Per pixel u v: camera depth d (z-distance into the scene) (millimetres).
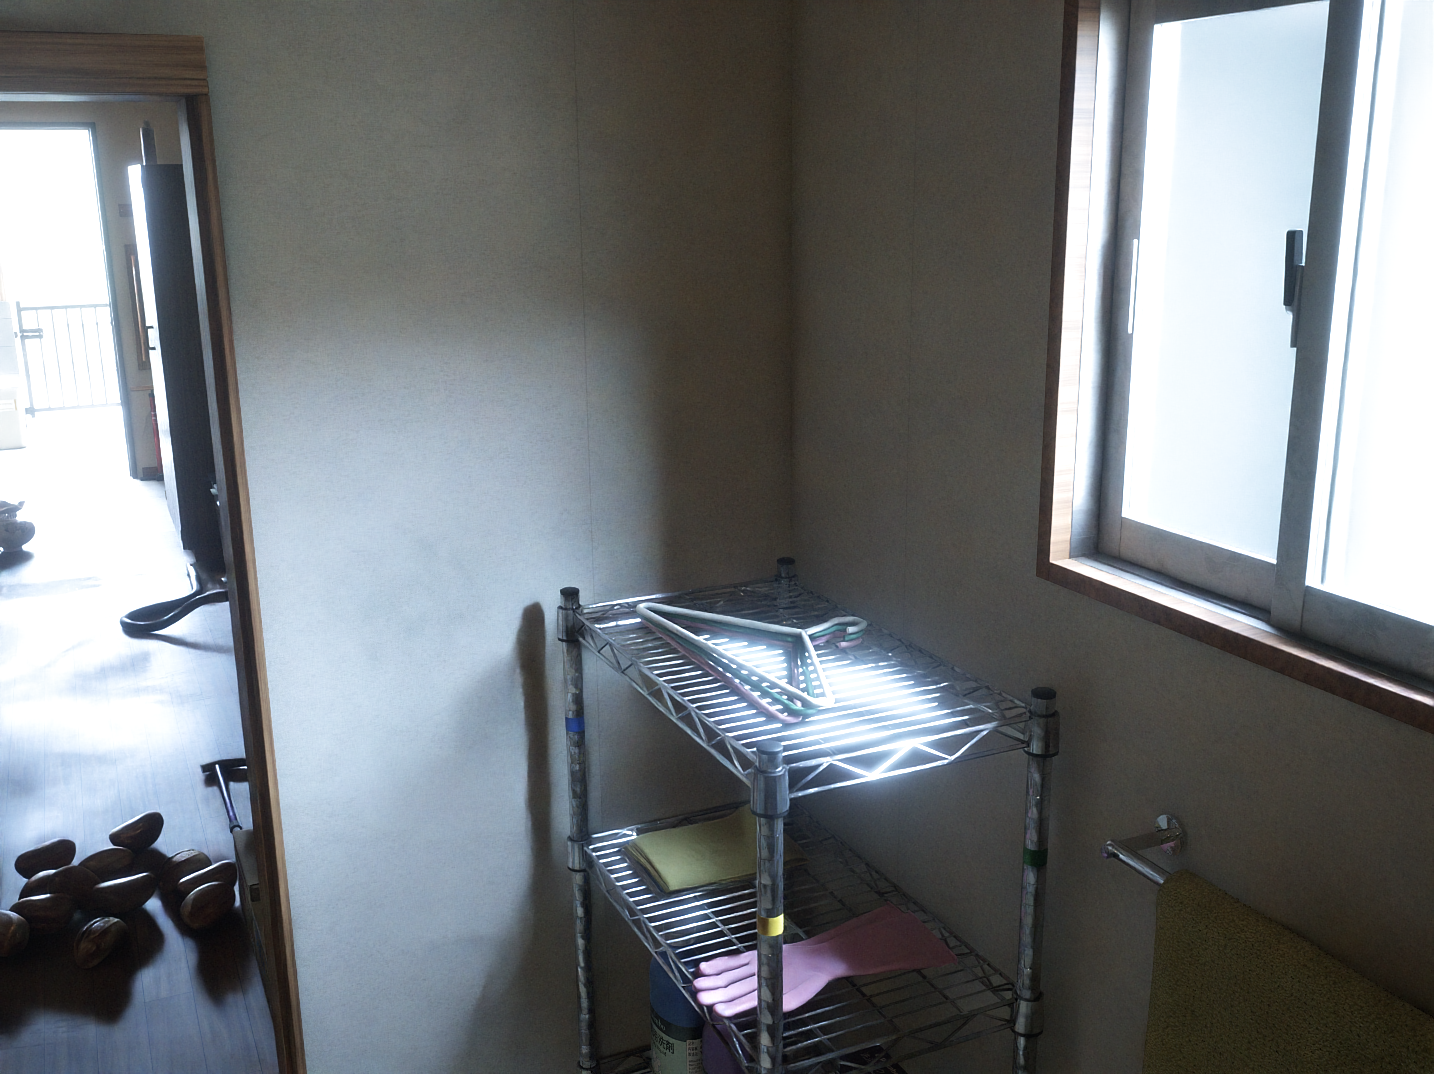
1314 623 1205
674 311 1875
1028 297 1468
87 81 1476
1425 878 1102
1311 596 1205
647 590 1954
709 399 1927
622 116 1784
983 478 1580
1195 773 1324
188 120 1575
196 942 3331
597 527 1900
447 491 1800
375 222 1686
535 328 1800
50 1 1493
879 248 1721
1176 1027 1251
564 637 1837
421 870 1907
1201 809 1323
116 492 8156
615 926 2059
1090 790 1471
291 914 1843
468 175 1719
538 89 1731
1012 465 1528
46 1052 2918
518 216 1757
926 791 1773
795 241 1914
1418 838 1104
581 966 1969
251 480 1694
